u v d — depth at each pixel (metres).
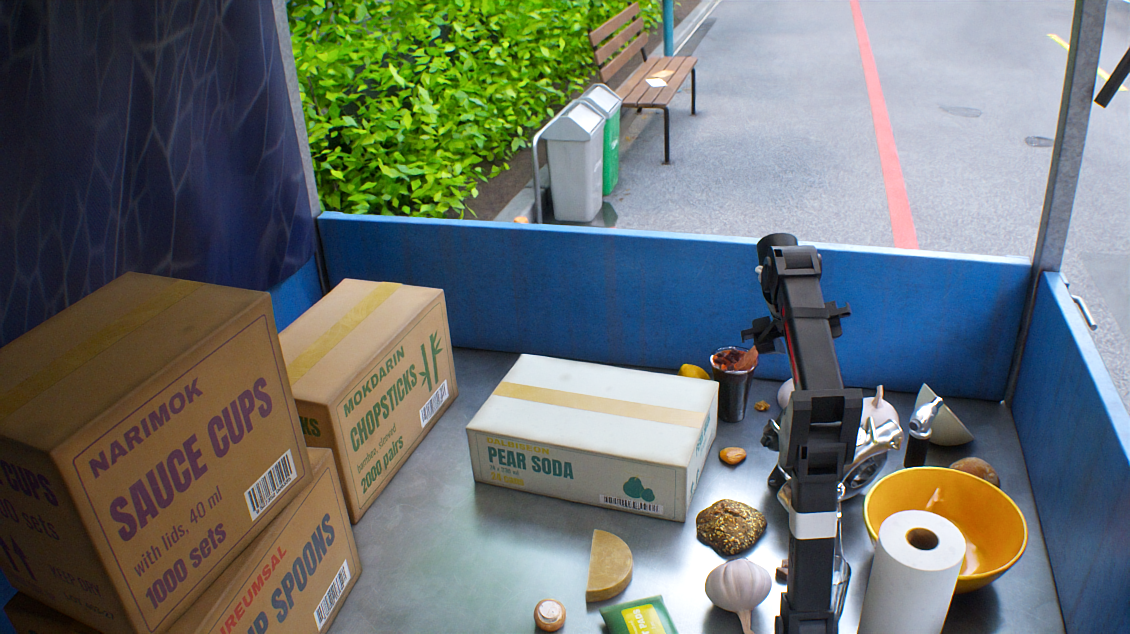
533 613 1.269
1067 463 1.230
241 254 1.687
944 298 1.588
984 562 1.244
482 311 1.931
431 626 1.255
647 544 1.387
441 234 1.866
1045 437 1.364
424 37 4.688
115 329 0.978
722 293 1.731
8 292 1.119
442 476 1.582
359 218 1.921
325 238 1.967
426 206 4.218
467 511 1.490
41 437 0.779
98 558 0.824
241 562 1.034
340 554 1.282
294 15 4.933
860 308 1.653
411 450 1.644
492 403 1.563
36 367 0.906
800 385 0.997
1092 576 1.054
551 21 6.486
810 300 1.068
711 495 1.485
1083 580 1.087
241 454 1.025
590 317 1.853
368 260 1.959
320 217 1.947
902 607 1.032
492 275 1.877
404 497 1.533
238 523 1.033
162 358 0.908
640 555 1.365
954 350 1.631
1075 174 1.387
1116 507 1.005
